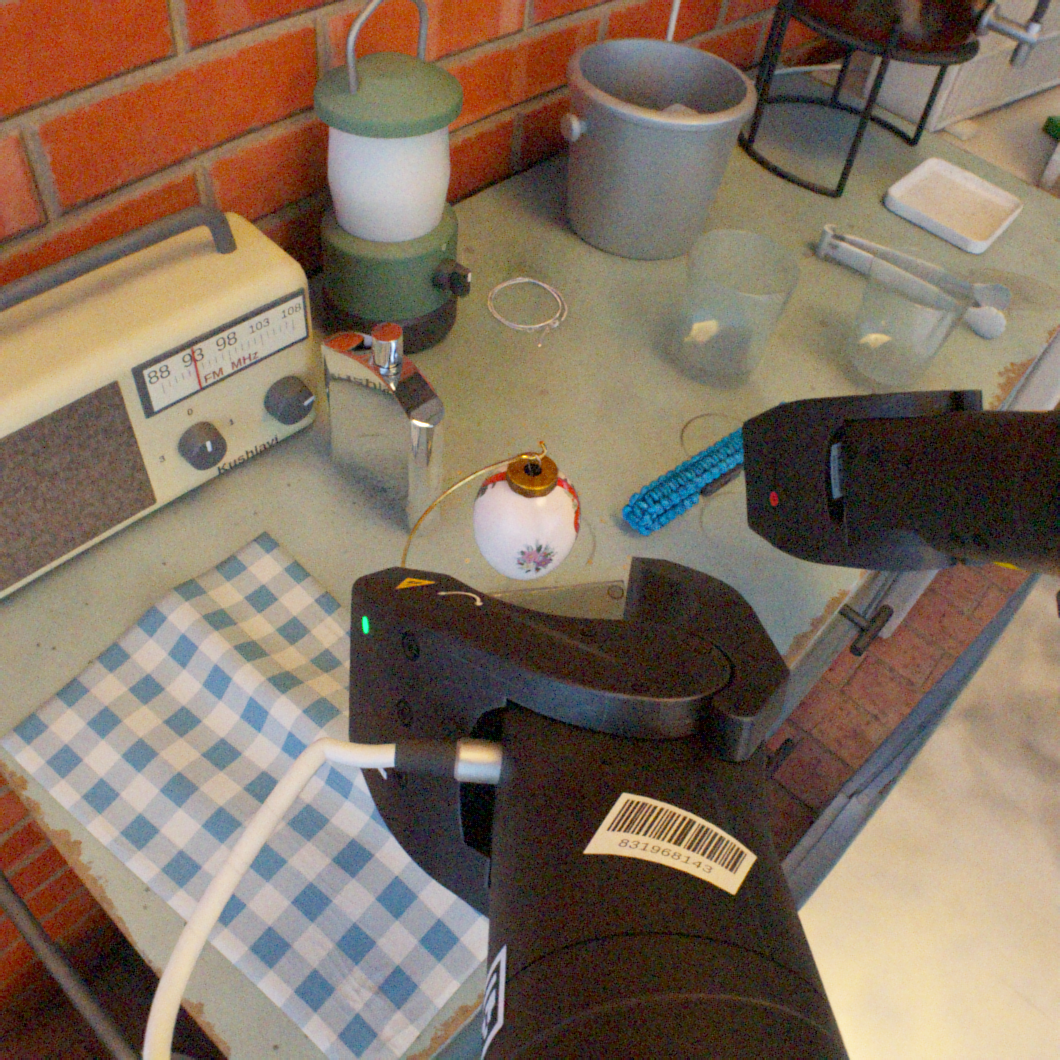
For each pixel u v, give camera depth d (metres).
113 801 0.444
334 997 0.399
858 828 0.648
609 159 0.687
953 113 0.994
